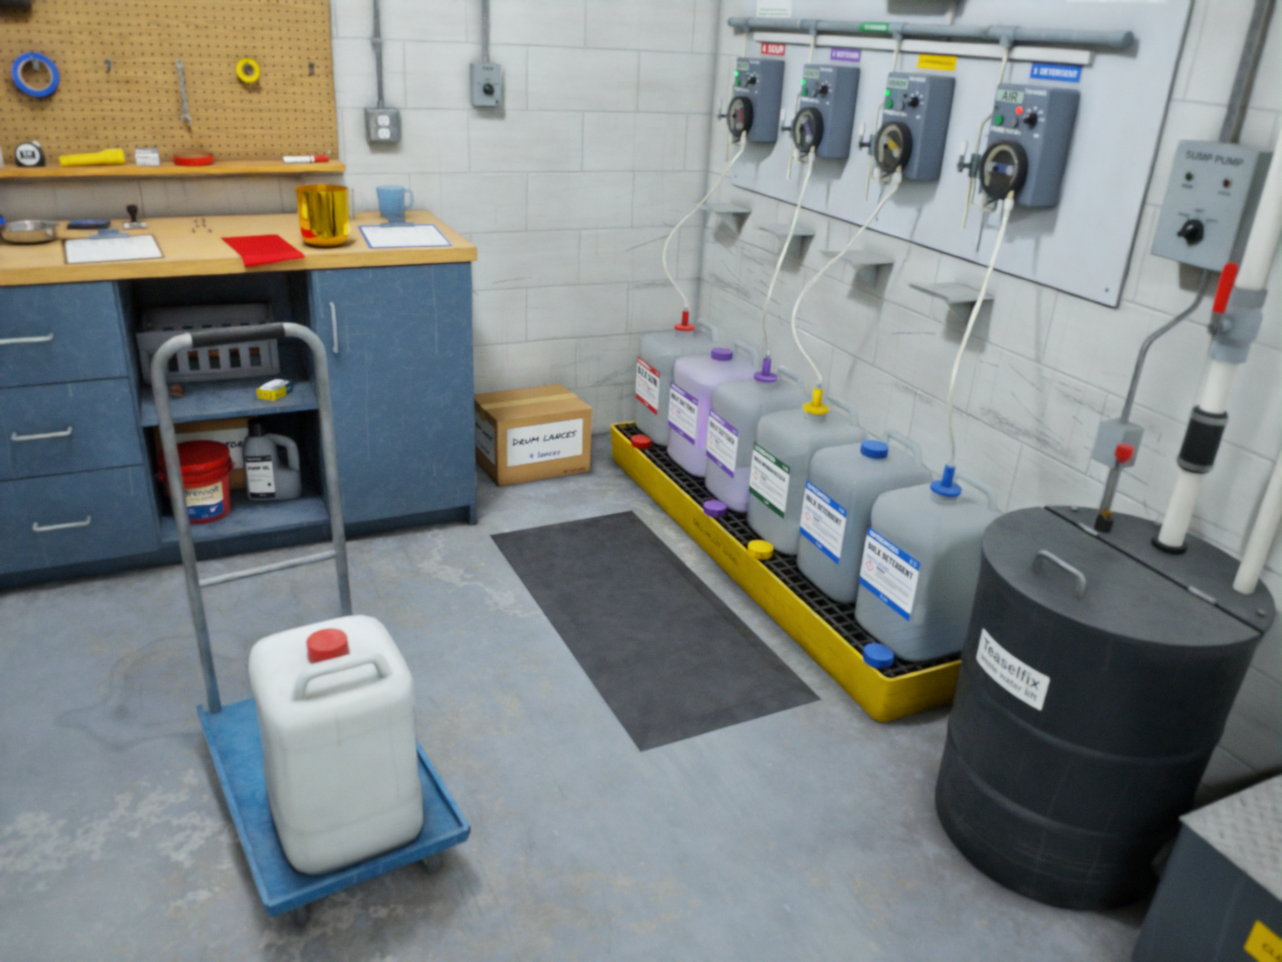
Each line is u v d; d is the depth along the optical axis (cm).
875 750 223.8
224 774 186.5
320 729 155.5
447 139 319.0
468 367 288.9
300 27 286.1
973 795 189.0
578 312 363.9
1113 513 198.6
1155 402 202.7
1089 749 168.1
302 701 155.5
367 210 317.5
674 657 251.3
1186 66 186.0
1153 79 191.6
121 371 249.2
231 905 175.2
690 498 308.2
